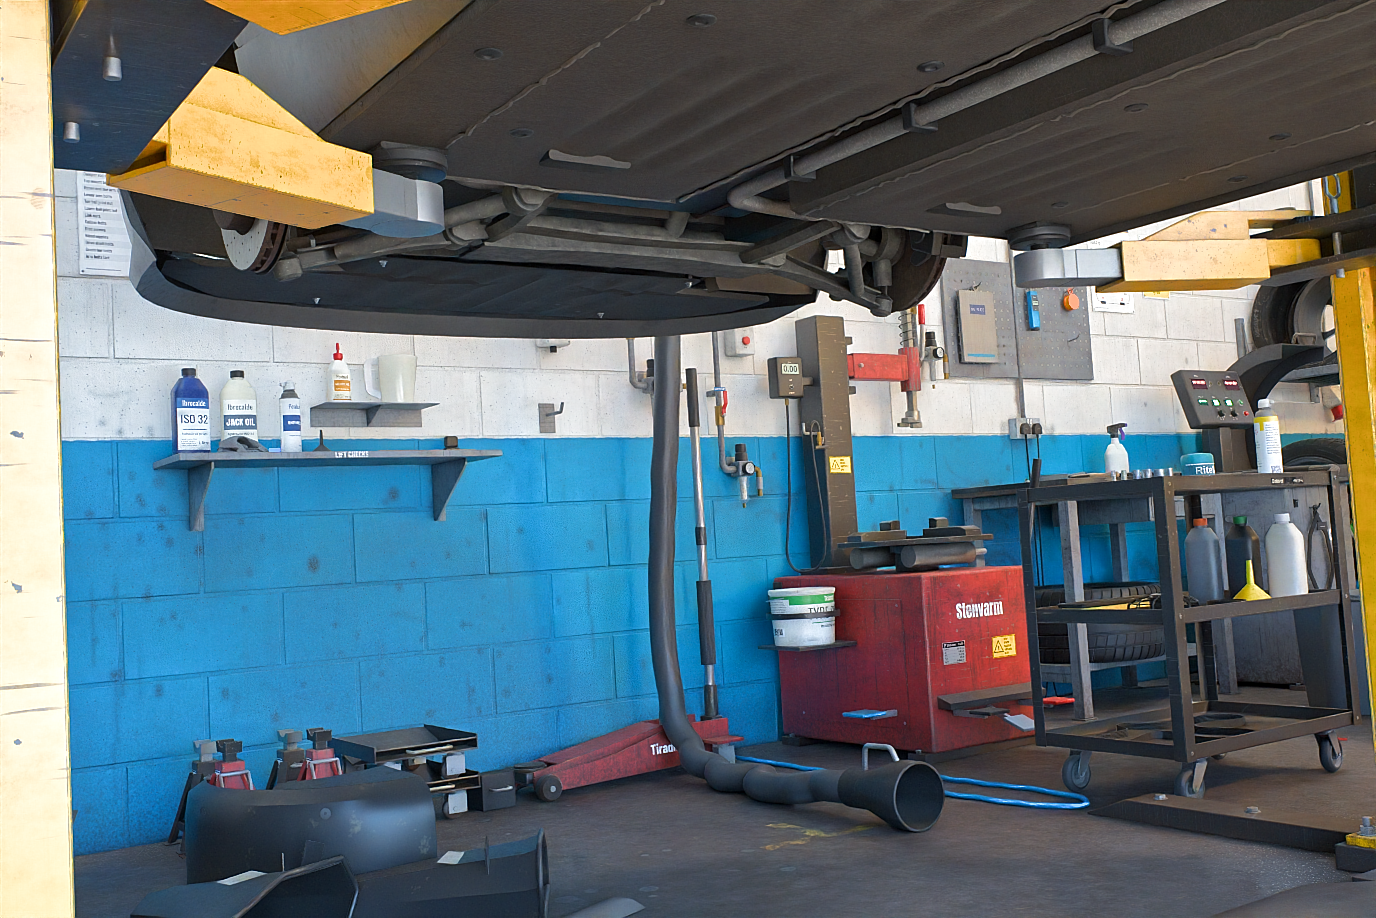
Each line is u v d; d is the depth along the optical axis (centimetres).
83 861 359.7
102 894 320.4
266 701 398.7
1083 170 227.1
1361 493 273.7
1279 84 188.2
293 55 179.5
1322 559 570.0
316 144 172.3
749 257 284.5
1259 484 362.6
